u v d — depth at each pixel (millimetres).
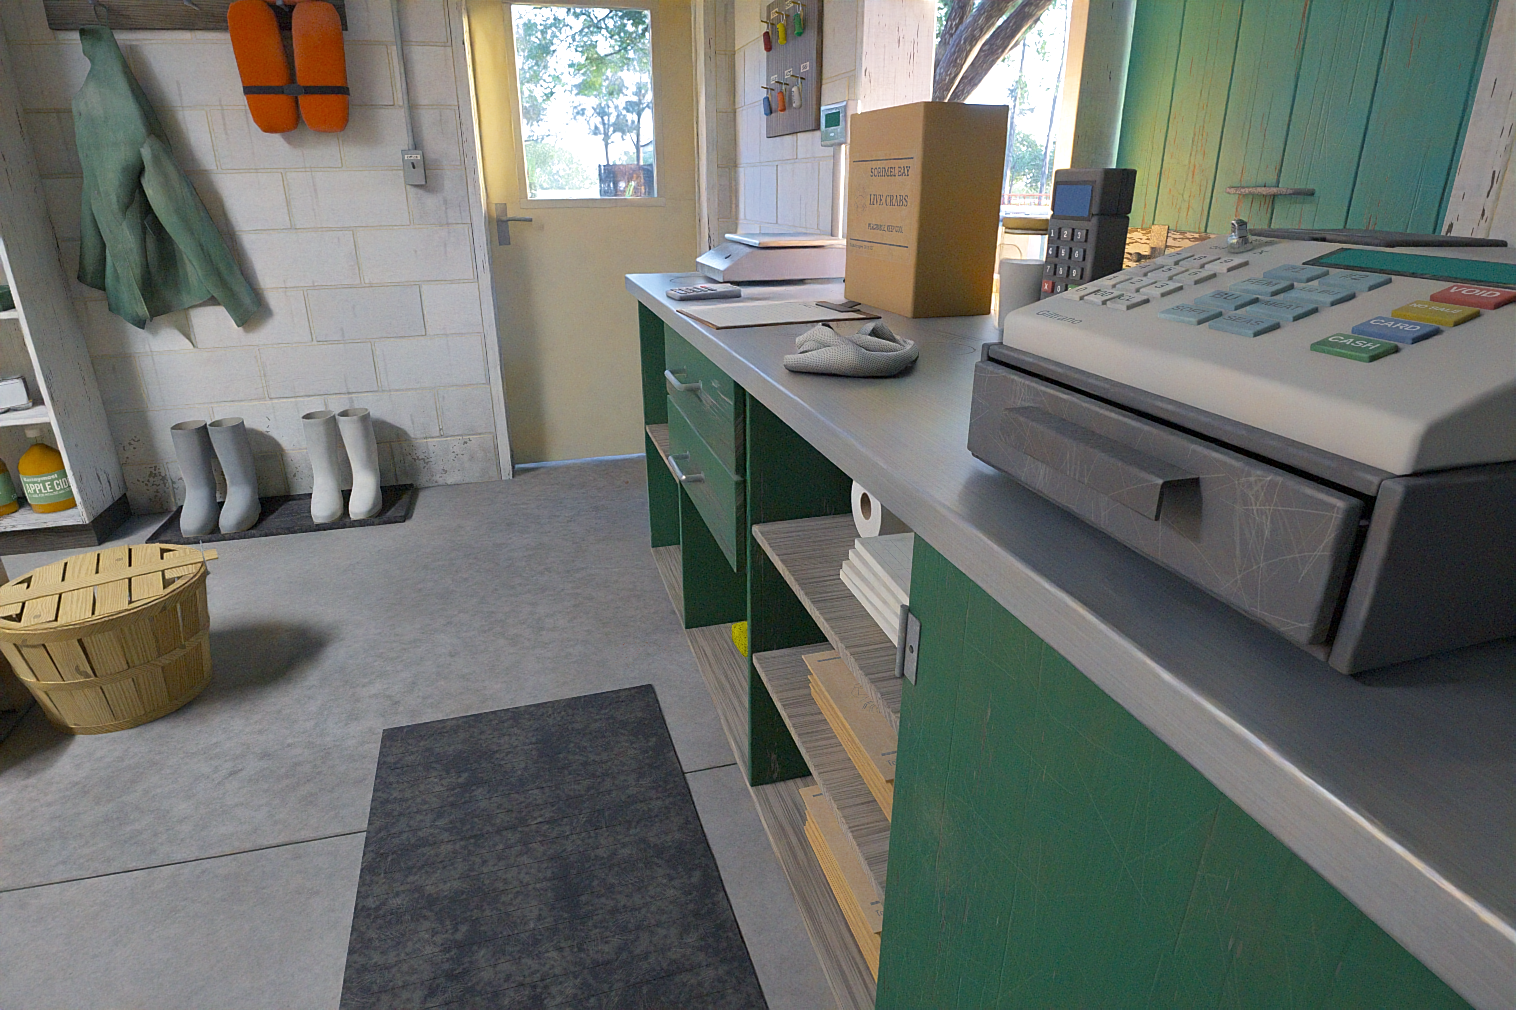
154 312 2775
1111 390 525
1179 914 423
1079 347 570
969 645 615
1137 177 1401
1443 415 354
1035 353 620
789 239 1935
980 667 602
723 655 1923
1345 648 383
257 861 1462
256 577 2549
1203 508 444
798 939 1318
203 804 1598
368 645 2171
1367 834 305
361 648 2156
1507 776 325
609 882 1422
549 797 1623
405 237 2969
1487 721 360
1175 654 418
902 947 806
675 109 3210
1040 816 544
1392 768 332
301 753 1751
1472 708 370
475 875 1435
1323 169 1070
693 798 1629
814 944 1192
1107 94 1403
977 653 605
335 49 2611
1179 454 457
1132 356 521
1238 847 381
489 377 3268
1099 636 451
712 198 3226
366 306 3015
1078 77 1383
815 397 925
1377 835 301
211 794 1626
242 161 2739
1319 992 342
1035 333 618
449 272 3054
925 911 743
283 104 2626
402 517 2957
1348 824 313
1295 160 1108
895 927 819
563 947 1296
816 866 1322
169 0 2505
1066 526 576
